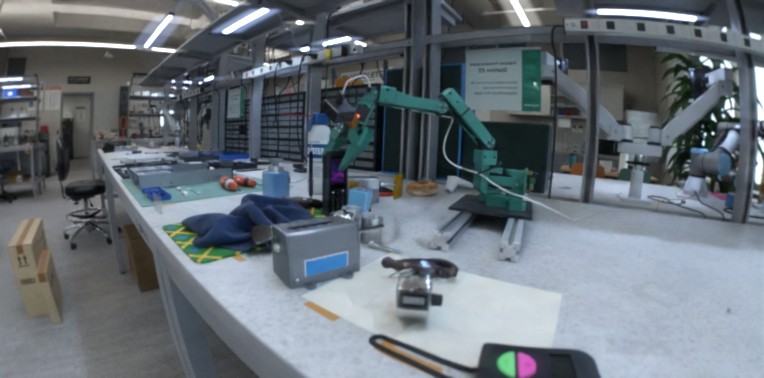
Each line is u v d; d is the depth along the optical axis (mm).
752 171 431
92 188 1913
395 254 423
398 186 809
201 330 473
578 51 4636
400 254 423
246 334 230
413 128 1169
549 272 353
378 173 1345
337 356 207
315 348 214
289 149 1739
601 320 230
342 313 268
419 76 1169
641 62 3941
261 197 546
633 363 159
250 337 226
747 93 419
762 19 391
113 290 1389
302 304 279
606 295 276
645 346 174
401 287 249
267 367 231
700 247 363
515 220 521
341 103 506
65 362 686
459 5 4332
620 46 4124
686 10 677
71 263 1523
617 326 214
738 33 407
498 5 5466
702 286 237
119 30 5401
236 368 1054
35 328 753
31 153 2634
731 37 402
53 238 1816
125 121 4112
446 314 270
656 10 767
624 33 637
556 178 1396
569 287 307
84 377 674
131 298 1370
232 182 787
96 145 5422
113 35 5592
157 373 887
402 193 888
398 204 744
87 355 801
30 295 822
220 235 390
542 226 566
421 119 1118
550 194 870
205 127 2505
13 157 3554
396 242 474
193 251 367
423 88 1101
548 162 977
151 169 854
